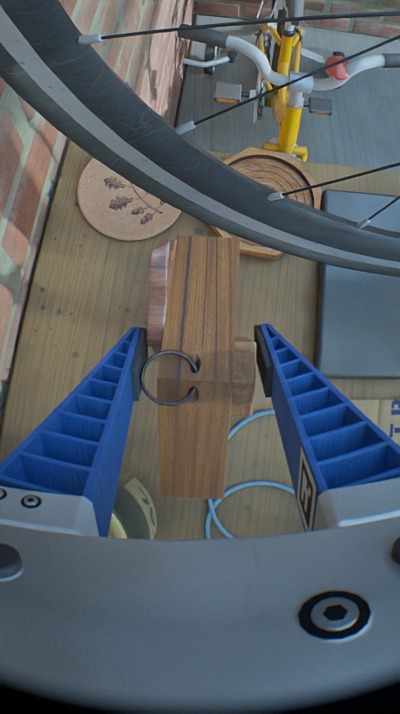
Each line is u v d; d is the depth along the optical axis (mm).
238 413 140
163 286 155
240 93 1294
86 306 413
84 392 121
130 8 730
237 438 356
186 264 171
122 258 438
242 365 142
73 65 208
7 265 384
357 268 351
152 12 954
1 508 64
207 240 179
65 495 70
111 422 102
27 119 409
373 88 1688
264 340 154
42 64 205
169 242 160
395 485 68
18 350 389
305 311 414
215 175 277
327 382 119
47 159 454
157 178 276
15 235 388
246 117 1614
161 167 265
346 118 1619
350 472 84
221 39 905
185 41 1648
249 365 141
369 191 475
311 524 75
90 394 125
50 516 64
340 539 50
